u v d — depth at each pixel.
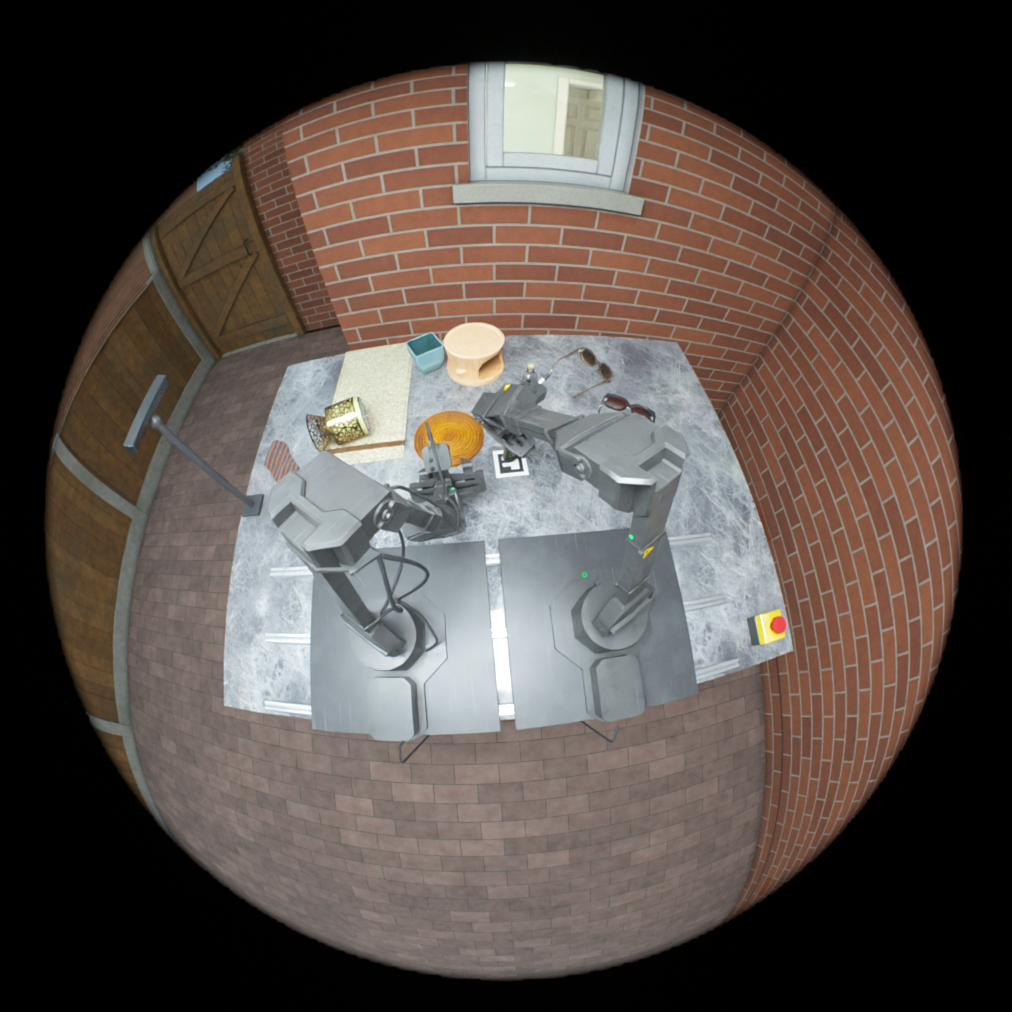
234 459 1.889
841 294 0.677
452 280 1.031
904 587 0.597
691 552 0.723
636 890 0.949
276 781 1.156
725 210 0.684
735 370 1.423
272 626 0.638
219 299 1.842
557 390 0.906
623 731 1.331
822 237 0.590
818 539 1.079
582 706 0.573
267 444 0.832
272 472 0.788
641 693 0.533
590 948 0.730
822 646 1.004
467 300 1.117
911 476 0.564
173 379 1.853
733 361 1.368
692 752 1.268
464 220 0.819
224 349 2.329
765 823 0.990
